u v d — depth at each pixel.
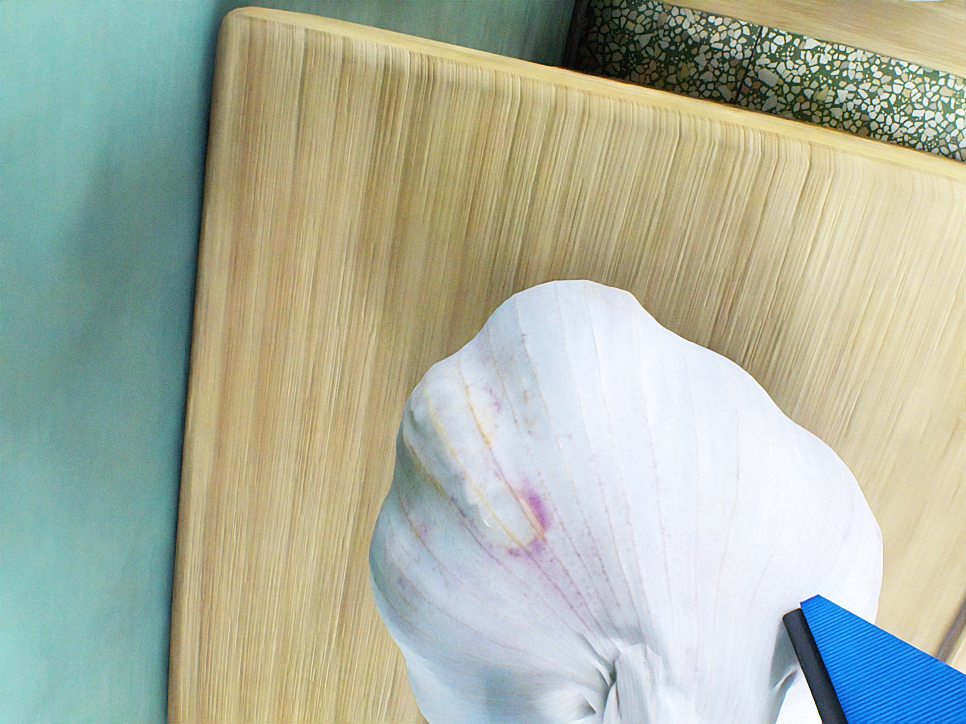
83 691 0.116
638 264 0.107
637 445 0.076
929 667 0.059
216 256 0.115
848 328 0.106
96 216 0.093
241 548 0.131
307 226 0.112
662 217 0.105
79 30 0.081
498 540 0.075
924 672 0.059
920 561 0.116
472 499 0.076
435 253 0.111
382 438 0.121
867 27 0.716
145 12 0.092
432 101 0.104
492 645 0.075
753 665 0.071
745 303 0.107
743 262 0.105
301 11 0.136
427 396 0.084
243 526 0.130
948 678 0.057
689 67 0.860
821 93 0.850
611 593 0.072
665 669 0.068
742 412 0.080
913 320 0.105
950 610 0.117
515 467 0.076
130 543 0.121
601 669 0.072
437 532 0.080
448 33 0.254
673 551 0.072
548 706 0.076
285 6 0.130
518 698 0.077
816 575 0.076
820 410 0.110
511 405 0.079
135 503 0.120
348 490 0.125
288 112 0.107
